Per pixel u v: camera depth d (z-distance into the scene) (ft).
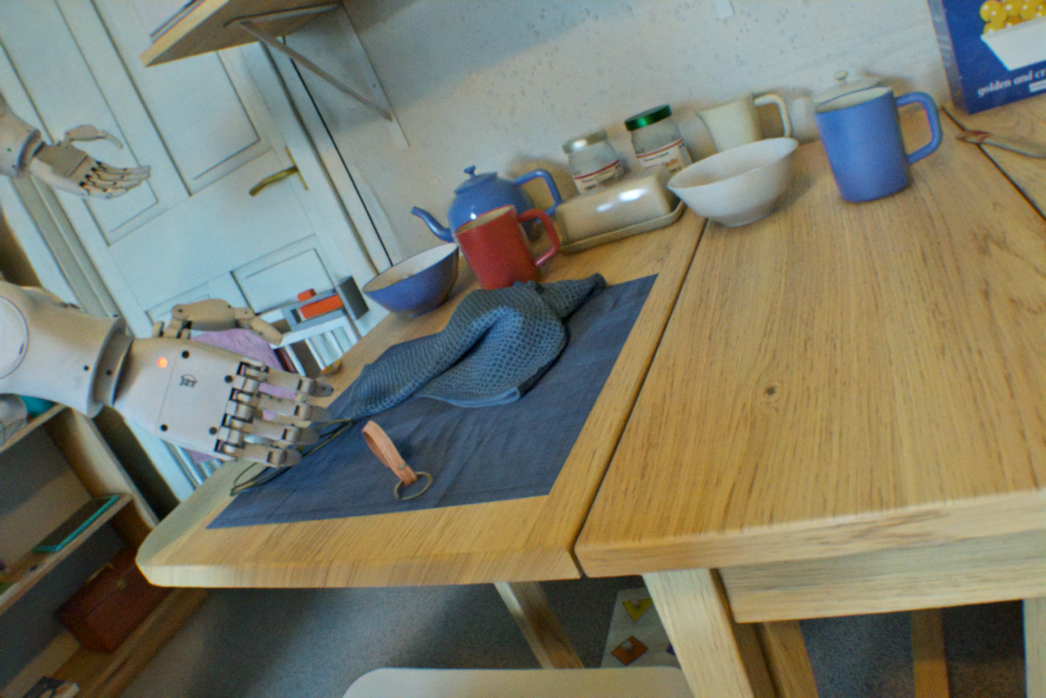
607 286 2.462
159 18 2.905
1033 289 1.294
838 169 2.145
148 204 5.450
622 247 2.826
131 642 6.102
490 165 3.904
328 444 2.230
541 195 3.881
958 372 1.184
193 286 5.677
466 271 3.635
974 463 0.975
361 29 3.770
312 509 1.845
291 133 4.216
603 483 1.396
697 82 3.276
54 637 6.229
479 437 1.819
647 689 2.038
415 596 5.579
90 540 6.793
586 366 1.933
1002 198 1.727
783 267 1.960
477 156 3.906
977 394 1.107
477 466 1.682
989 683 2.876
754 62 3.128
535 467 1.563
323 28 3.847
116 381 1.570
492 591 5.241
